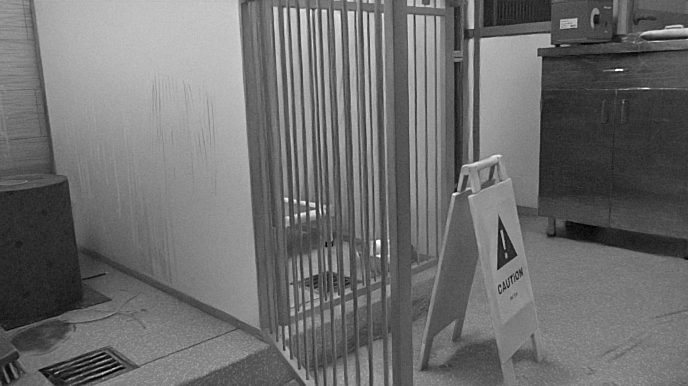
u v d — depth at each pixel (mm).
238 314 1704
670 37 2403
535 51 3200
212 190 1697
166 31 1738
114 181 2181
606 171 2667
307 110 2580
